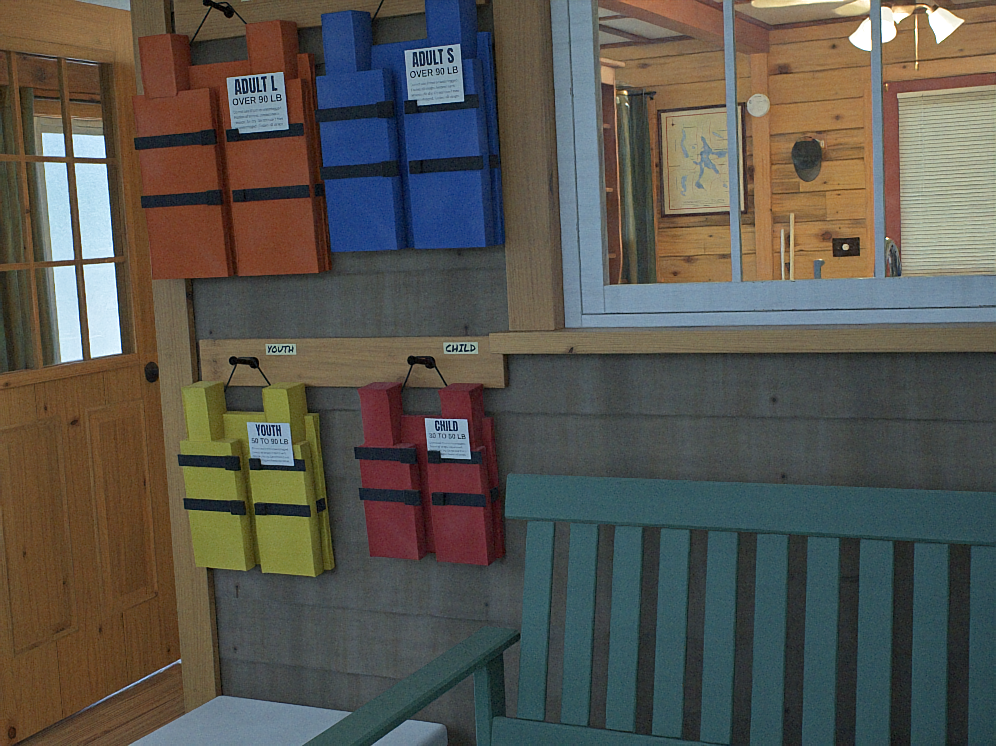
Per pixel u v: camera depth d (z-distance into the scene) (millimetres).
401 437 2681
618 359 2519
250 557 2866
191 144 2750
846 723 2404
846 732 2415
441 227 2543
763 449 2417
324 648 2883
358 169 2605
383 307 2724
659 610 2264
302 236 2698
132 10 2875
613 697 2278
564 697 2316
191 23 2813
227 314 2894
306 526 2767
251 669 2982
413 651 2788
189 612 2999
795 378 2376
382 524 2689
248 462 2851
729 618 2211
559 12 2506
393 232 2596
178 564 2997
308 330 2805
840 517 2151
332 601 2856
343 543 2839
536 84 2492
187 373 2925
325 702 2900
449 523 2620
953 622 2307
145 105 2788
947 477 2281
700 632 2504
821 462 2372
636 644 2273
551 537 2366
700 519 2249
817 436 2374
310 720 2759
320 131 2637
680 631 2243
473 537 2605
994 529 2050
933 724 2054
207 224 2775
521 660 2359
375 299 2732
